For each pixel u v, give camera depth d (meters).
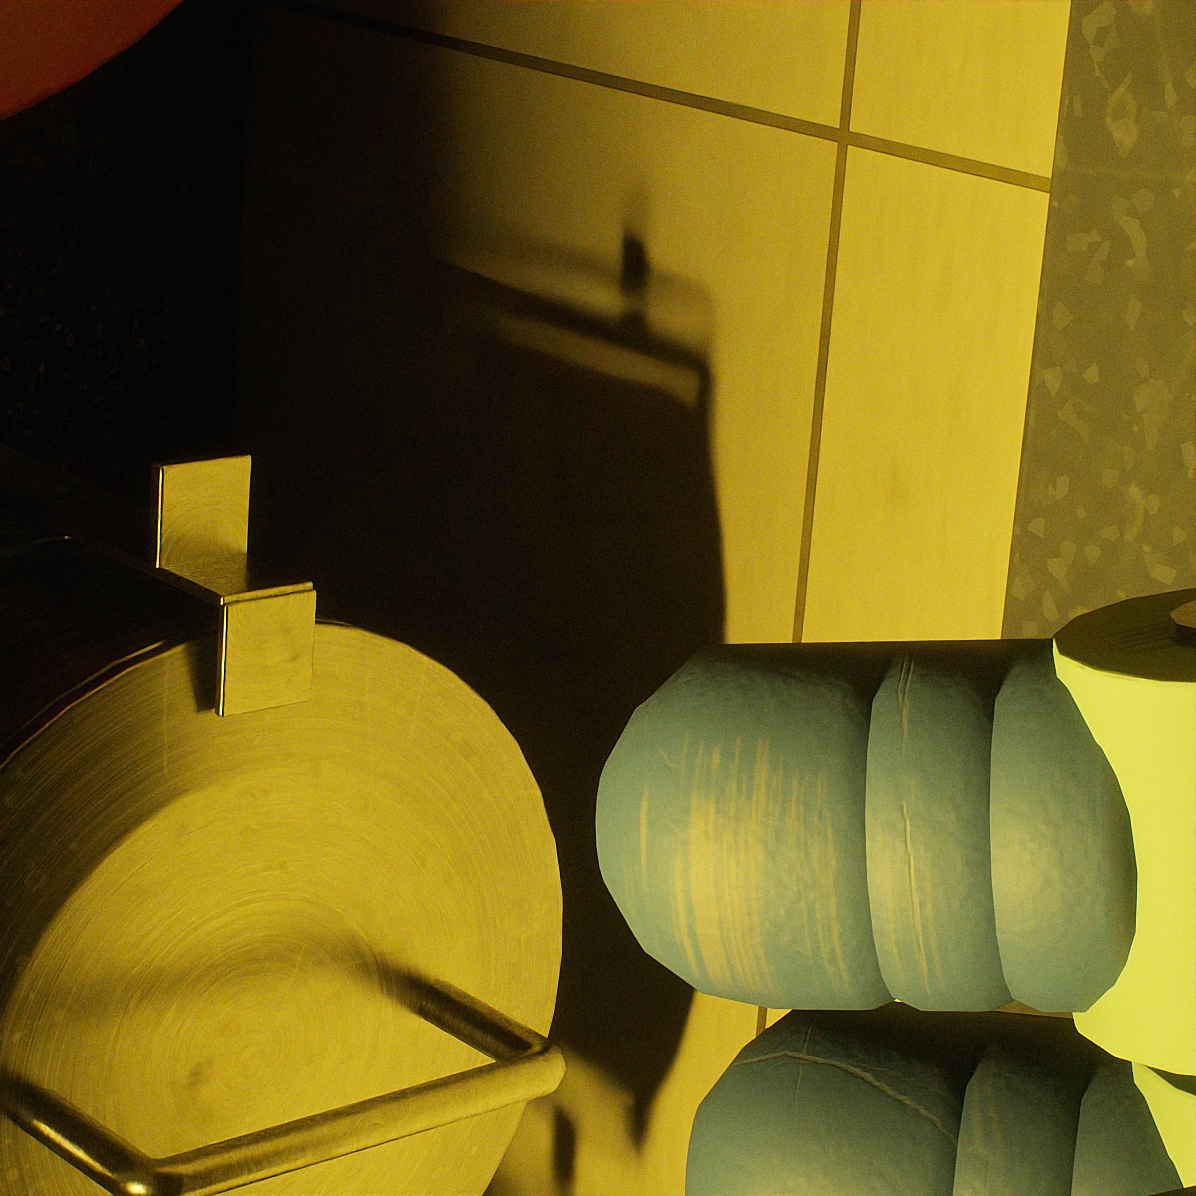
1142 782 0.094
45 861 0.468
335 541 0.655
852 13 0.530
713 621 0.574
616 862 0.100
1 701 0.477
